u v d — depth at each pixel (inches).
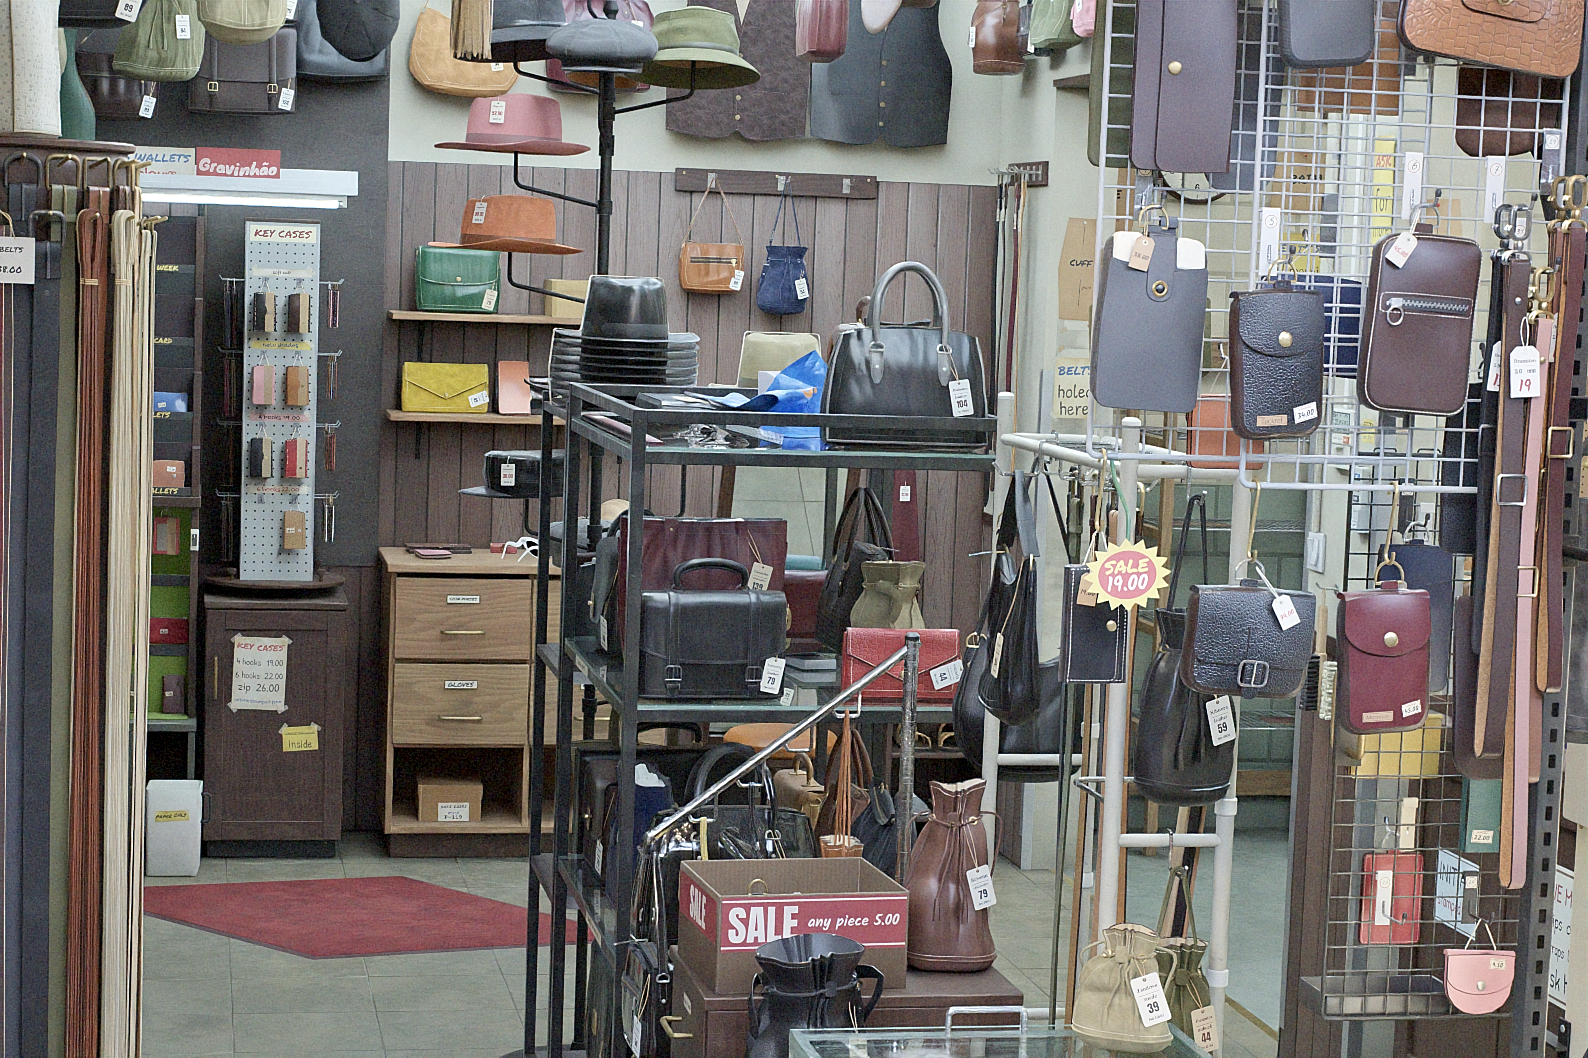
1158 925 147.00
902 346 191.08
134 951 156.43
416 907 315.12
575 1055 240.58
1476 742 107.81
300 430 336.92
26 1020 150.73
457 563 337.34
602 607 208.09
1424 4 104.33
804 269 352.89
